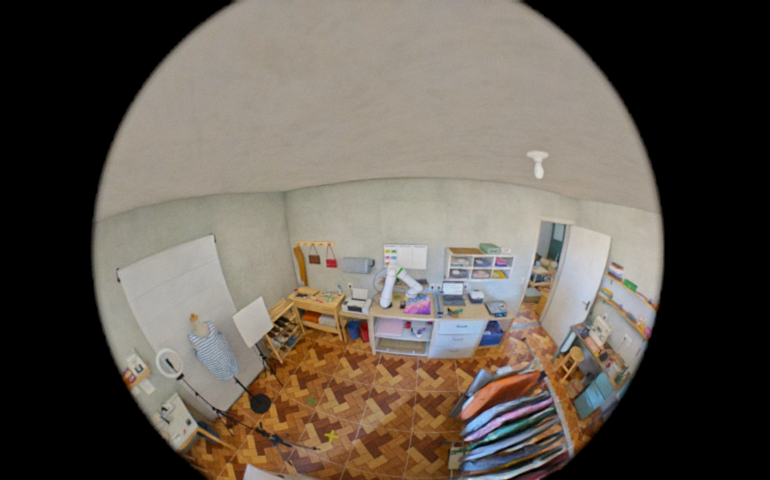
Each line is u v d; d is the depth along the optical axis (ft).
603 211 2.632
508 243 6.314
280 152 2.300
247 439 1.925
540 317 7.132
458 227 6.727
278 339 6.714
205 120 0.676
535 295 9.034
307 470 1.592
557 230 13.305
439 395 4.798
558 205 4.983
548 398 0.945
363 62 0.670
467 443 2.403
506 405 1.327
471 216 6.455
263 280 6.897
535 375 1.553
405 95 1.119
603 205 2.571
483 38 0.268
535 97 0.578
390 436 3.297
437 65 0.652
